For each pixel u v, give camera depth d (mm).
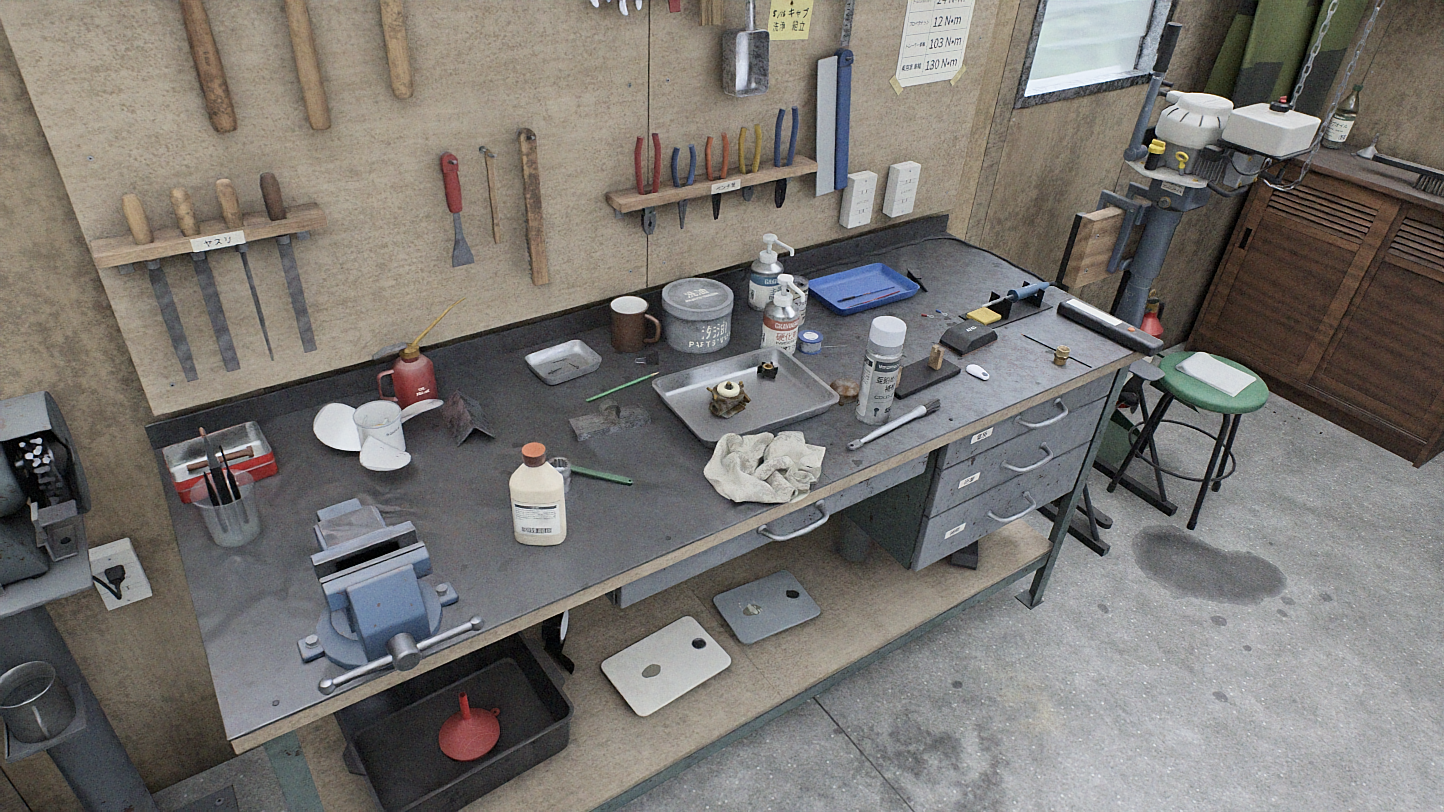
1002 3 2101
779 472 1502
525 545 1355
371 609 1065
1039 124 2412
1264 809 1974
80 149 1207
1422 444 2998
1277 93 2804
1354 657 2341
